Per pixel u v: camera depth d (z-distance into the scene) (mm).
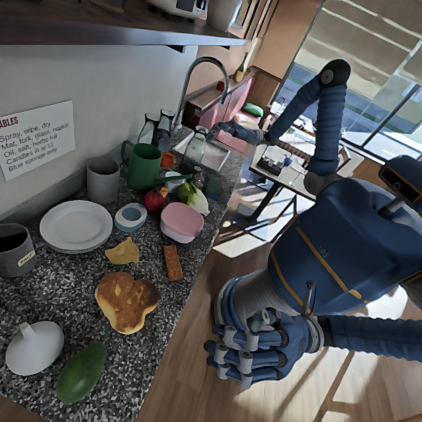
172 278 652
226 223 2287
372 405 1505
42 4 245
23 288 518
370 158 3877
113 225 726
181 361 1302
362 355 1749
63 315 508
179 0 536
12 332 458
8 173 501
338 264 913
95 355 431
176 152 1155
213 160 1248
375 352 496
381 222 820
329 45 3197
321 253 971
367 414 1453
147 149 876
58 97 530
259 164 1764
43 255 585
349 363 1663
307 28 3196
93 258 626
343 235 890
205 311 1563
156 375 1216
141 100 889
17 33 202
